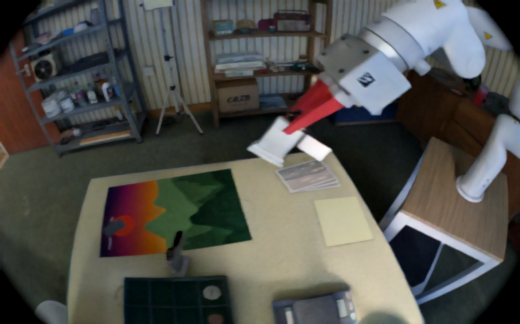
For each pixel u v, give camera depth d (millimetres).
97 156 1846
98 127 1926
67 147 1809
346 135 2002
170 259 390
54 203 1426
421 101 1567
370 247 465
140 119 2089
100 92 1772
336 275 422
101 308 342
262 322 352
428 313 826
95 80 1679
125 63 1807
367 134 2016
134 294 378
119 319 331
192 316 354
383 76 217
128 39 1650
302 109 318
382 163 1730
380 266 427
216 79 1755
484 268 448
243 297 394
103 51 1541
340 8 1744
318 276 424
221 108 2006
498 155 451
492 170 484
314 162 668
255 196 586
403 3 188
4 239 1084
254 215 544
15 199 1415
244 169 658
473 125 1114
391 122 2168
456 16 161
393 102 1978
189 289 399
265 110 2072
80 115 2048
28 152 1941
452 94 1244
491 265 424
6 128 1673
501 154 445
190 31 1738
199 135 2024
